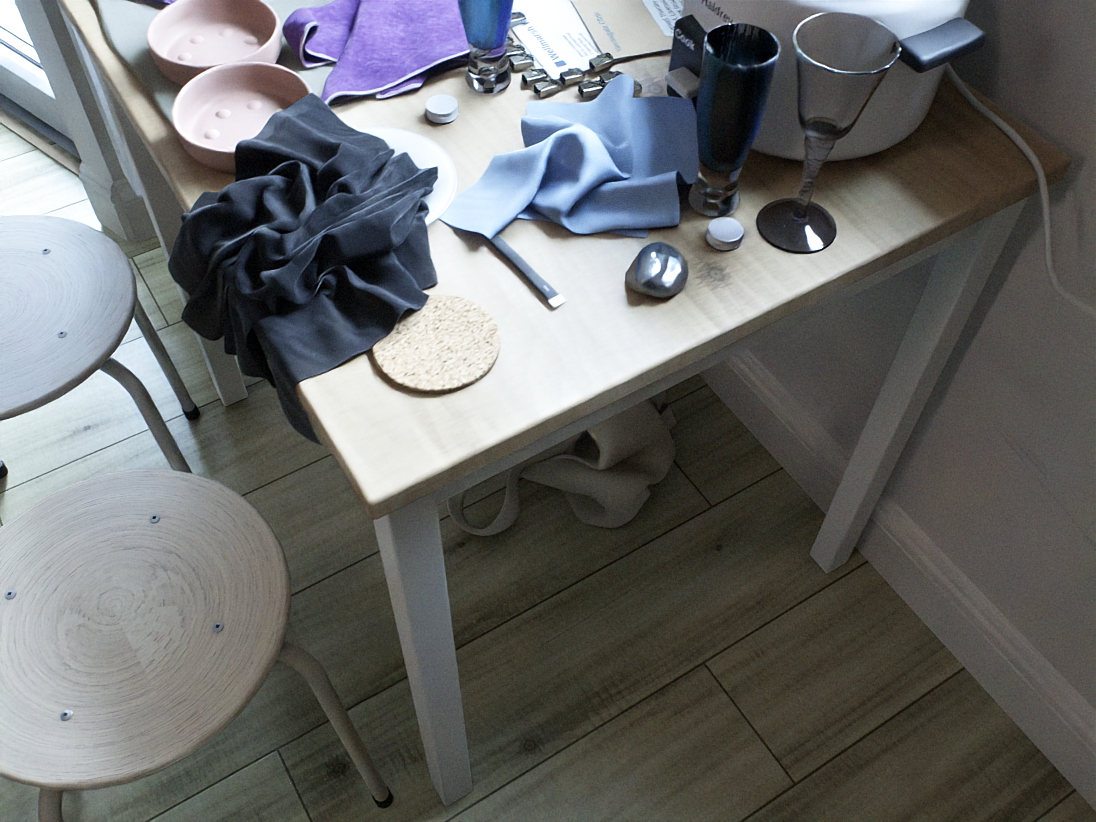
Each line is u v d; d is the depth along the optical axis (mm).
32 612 961
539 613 1462
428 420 740
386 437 731
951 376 1226
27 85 1993
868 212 879
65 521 1019
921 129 947
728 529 1549
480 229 836
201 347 1569
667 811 1301
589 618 1458
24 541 1005
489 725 1364
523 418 742
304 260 784
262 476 1593
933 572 1393
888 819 1300
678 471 1610
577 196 842
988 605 1341
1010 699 1364
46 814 887
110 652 938
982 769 1339
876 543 1482
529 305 808
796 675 1412
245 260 802
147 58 988
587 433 1607
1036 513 1200
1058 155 928
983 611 1345
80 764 878
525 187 847
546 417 745
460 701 1075
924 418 1301
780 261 842
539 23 1035
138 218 1858
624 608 1468
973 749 1355
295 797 1305
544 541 1532
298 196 837
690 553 1523
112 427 1644
